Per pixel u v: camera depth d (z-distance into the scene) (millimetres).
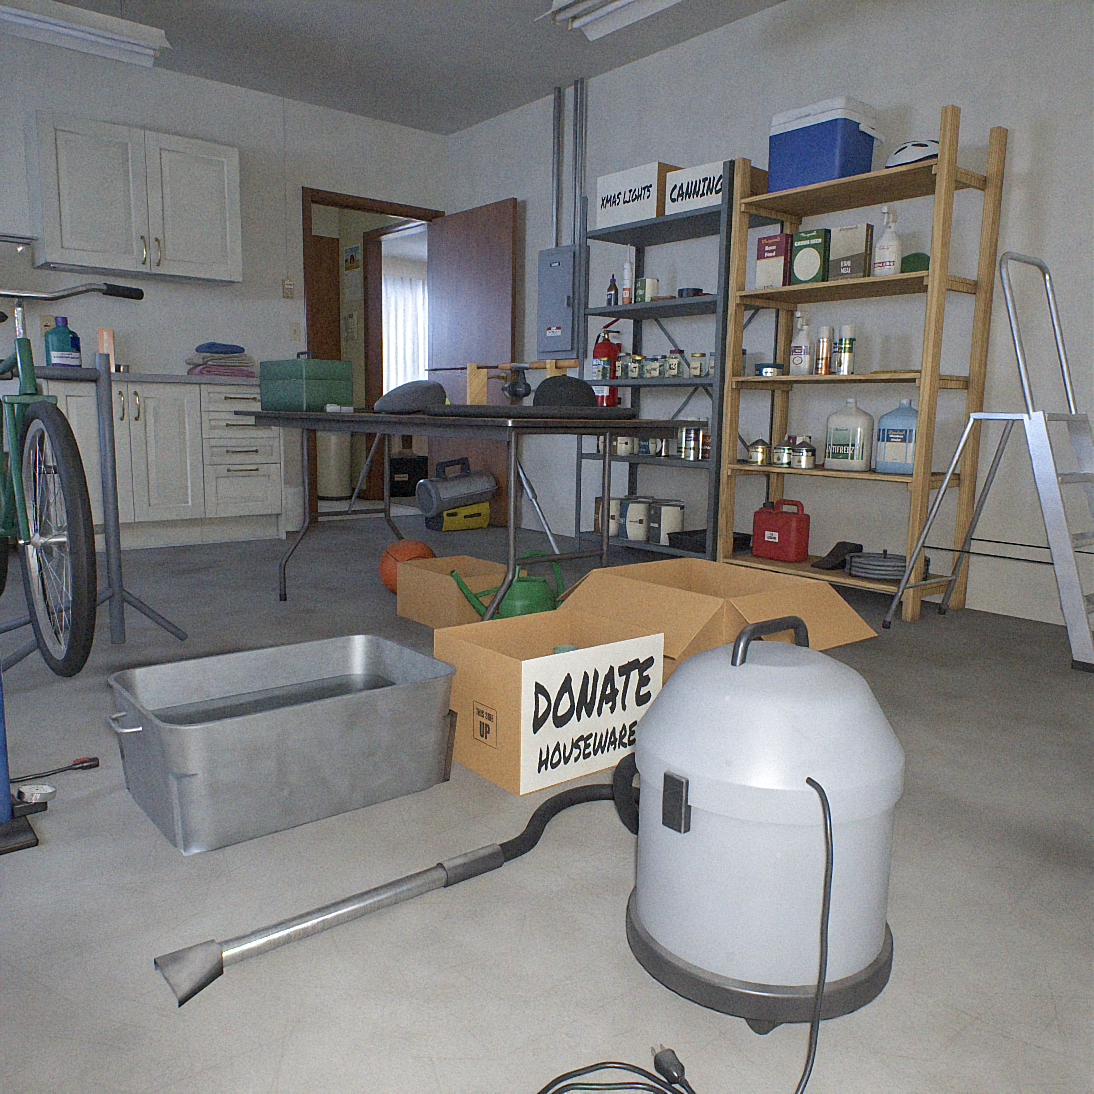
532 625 2198
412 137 6093
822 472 3674
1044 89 3317
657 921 1176
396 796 1803
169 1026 1135
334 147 5763
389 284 10314
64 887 1455
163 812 1601
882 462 3585
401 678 2032
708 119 4507
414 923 1371
